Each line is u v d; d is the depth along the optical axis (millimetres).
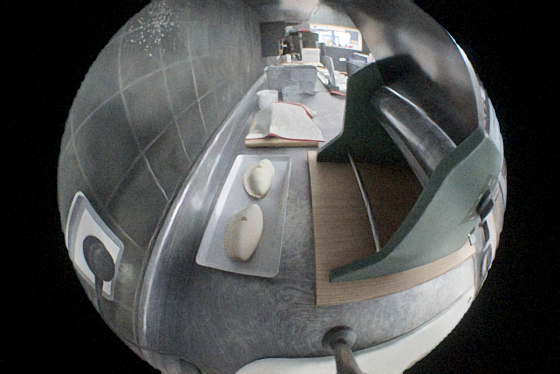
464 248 215
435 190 101
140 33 96
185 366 116
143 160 197
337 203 355
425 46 82
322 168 435
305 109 600
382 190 373
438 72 93
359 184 316
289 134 553
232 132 523
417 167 236
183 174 311
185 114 298
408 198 349
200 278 267
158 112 217
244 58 636
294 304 237
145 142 198
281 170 464
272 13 774
